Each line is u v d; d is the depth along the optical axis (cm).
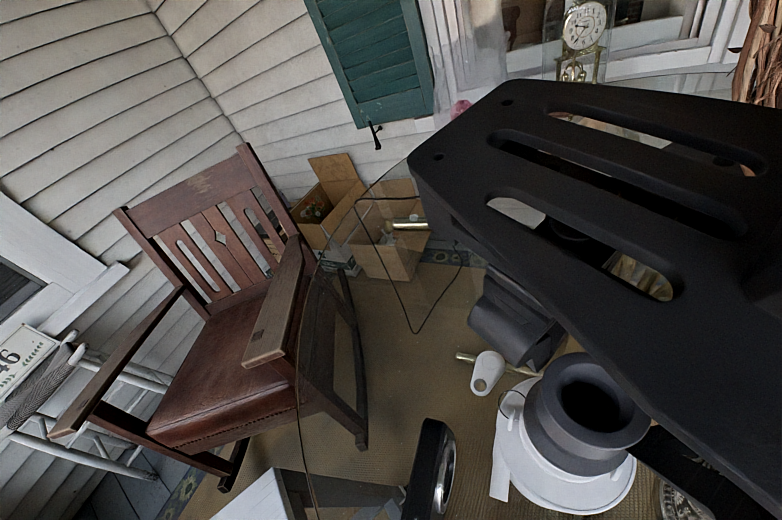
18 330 89.5
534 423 12.1
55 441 102.4
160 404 75.0
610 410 11.7
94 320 112.3
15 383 87.0
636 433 8.3
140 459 118.0
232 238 99.3
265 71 121.5
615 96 5.4
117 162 114.4
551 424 10.8
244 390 67.8
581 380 10.9
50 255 97.6
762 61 15.7
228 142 157.3
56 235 98.6
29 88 87.7
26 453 93.9
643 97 5.2
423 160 6.0
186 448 76.4
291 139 149.1
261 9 99.7
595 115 5.5
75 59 96.8
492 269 6.5
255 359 51.1
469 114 6.5
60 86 94.9
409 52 87.9
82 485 109.8
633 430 8.4
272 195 92.8
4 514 87.0
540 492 14.0
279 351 50.9
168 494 102.1
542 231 7.2
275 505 30.9
